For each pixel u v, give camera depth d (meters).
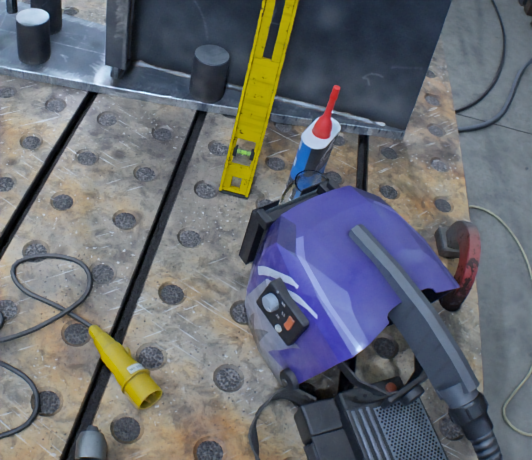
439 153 1.335
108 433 0.793
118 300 0.971
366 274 0.735
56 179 1.163
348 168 1.268
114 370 0.844
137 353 0.901
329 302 0.713
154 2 1.317
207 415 0.830
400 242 0.779
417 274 0.745
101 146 1.246
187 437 0.800
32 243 1.044
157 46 1.389
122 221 1.104
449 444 0.805
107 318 0.942
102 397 0.836
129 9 1.249
